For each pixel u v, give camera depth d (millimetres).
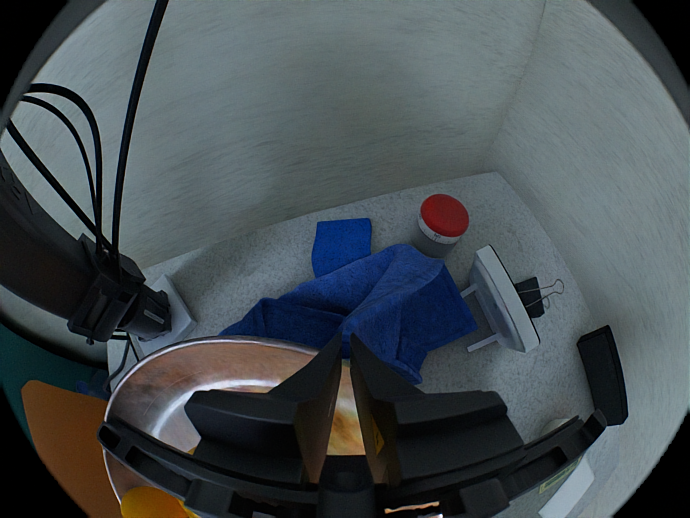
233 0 105
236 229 366
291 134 267
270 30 149
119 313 127
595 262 254
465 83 272
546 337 231
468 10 162
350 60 207
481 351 229
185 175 243
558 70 194
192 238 335
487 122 359
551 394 189
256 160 277
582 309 248
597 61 113
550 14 130
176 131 192
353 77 228
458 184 366
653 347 108
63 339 322
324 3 140
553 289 268
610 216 208
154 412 111
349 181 379
